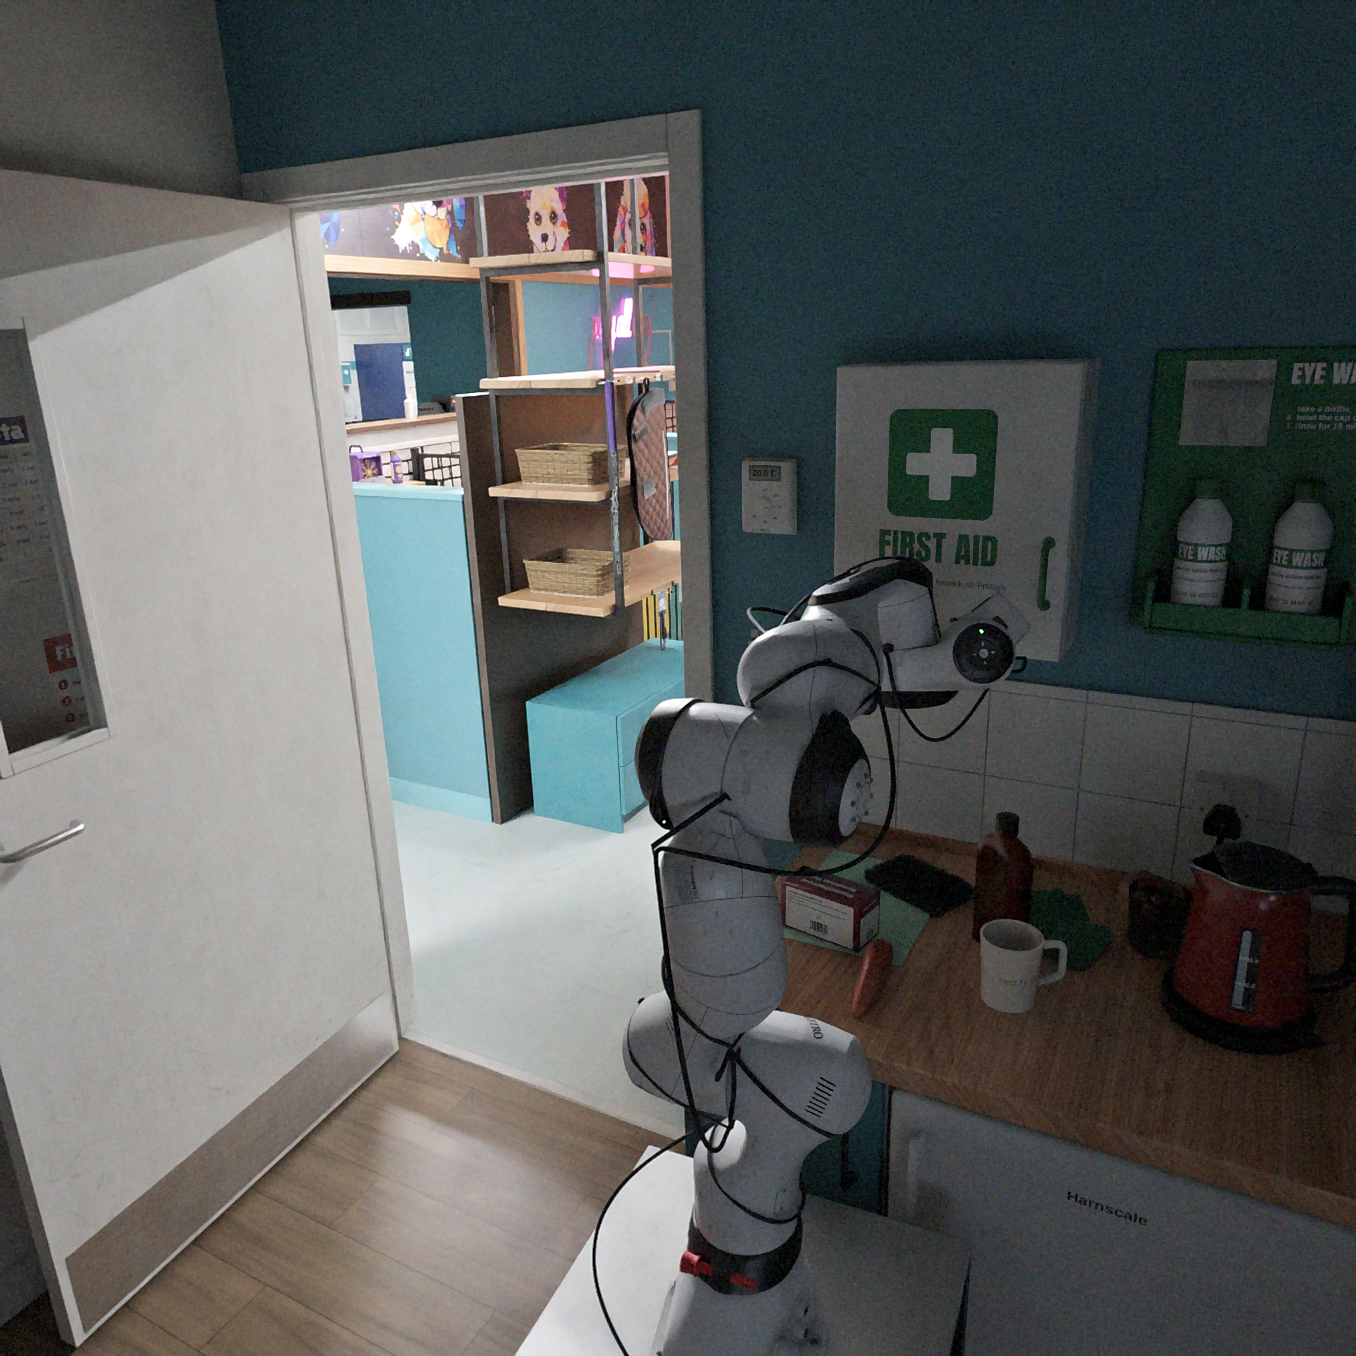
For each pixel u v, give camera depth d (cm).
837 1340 113.6
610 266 357.3
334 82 201.2
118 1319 202.4
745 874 88.6
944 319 160.7
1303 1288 115.7
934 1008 141.1
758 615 190.2
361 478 591.3
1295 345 140.4
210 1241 219.5
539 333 750.9
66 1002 187.1
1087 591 162.0
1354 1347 115.0
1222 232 140.8
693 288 176.9
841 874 176.5
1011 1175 129.5
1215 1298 121.1
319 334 230.4
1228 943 129.9
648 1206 131.9
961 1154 132.2
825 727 90.7
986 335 158.5
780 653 95.3
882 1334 114.1
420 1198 228.9
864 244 163.2
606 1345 113.8
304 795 235.8
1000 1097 124.9
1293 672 151.6
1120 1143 119.1
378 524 391.5
